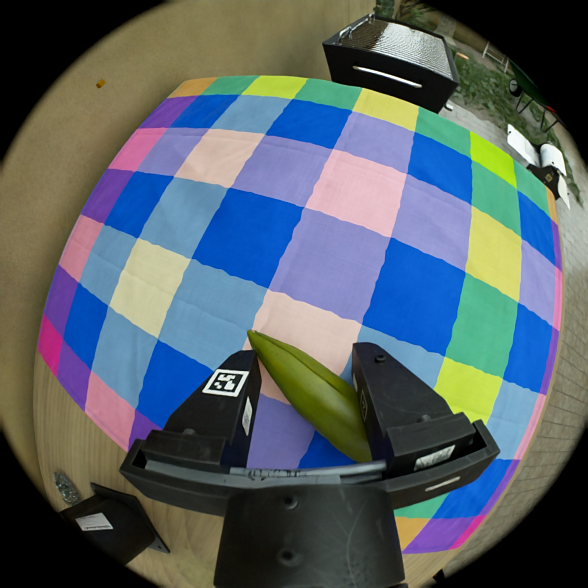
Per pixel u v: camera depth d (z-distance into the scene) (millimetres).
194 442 75
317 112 210
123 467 63
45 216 180
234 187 197
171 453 69
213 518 141
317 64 678
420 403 91
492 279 160
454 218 174
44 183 157
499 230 168
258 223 187
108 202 216
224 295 178
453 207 176
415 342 158
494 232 168
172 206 201
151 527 134
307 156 197
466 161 185
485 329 153
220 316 175
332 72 392
